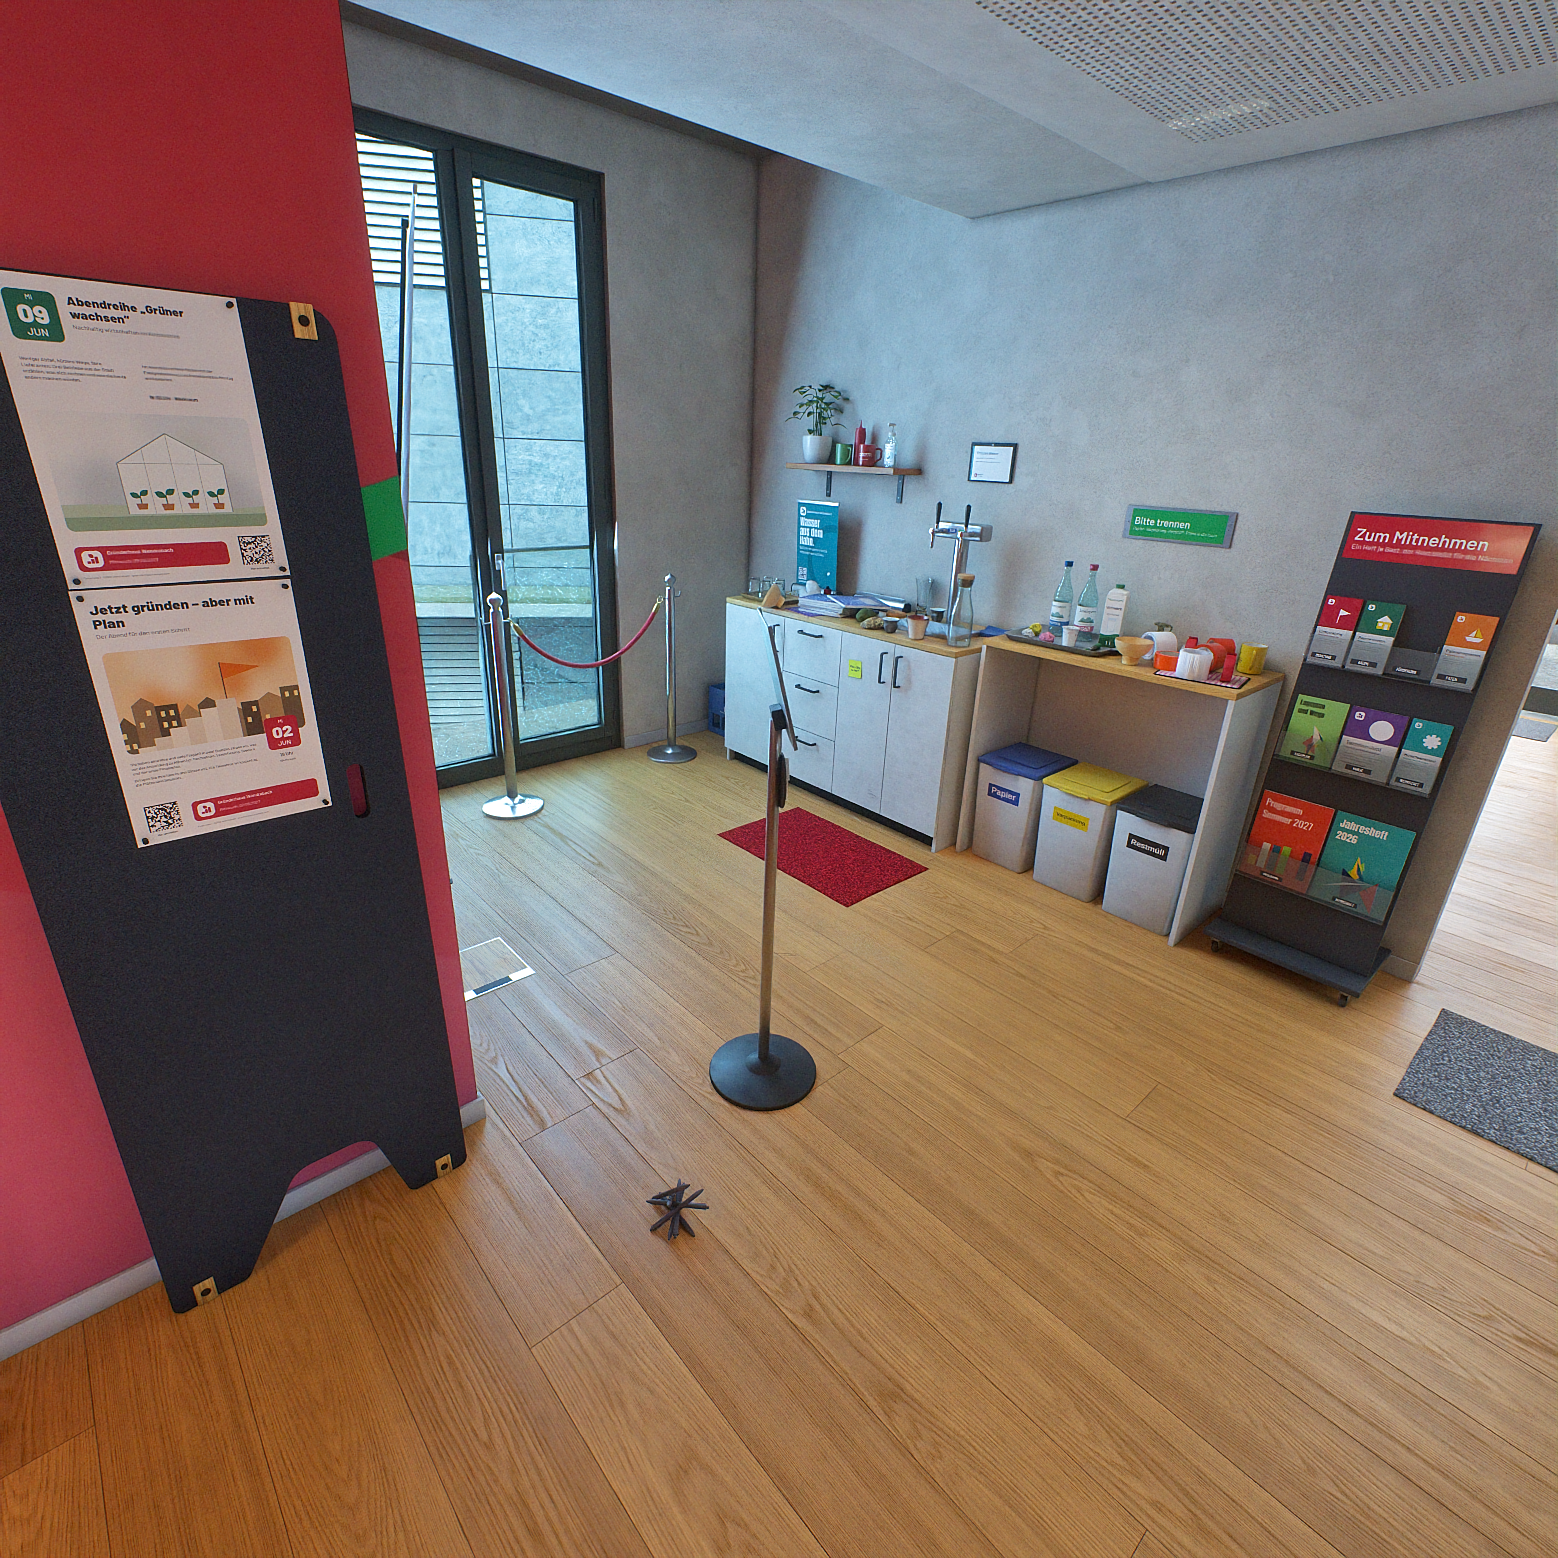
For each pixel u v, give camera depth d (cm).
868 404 395.6
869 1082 226.0
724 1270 172.8
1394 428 250.6
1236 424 281.8
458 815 376.1
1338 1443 146.3
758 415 452.8
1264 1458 143.6
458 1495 134.3
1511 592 230.7
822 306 403.1
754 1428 145.1
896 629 351.7
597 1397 148.9
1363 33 182.4
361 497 145.5
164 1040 146.0
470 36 199.6
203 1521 129.9
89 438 119.7
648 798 402.0
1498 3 169.3
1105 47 193.5
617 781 420.8
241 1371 150.8
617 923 296.3
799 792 416.0
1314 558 273.6
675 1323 162.0
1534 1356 162.0
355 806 165.0
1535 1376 158.4
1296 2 171.4
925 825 355.4
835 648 372.0
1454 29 179.4
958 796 357.0
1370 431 255.1
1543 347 223.3
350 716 153.4
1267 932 284.5
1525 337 225.4
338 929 161.7
